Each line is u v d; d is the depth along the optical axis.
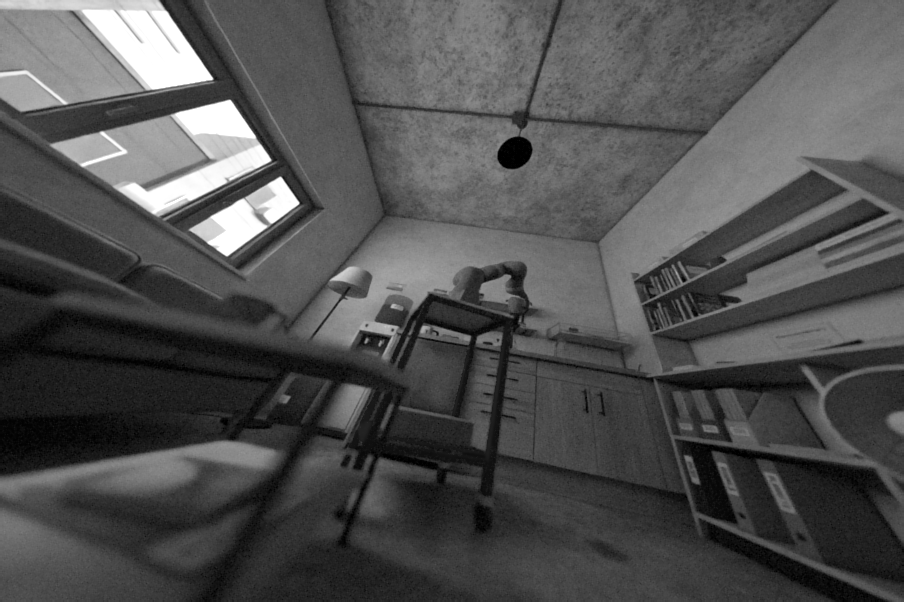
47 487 0.278
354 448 0.938
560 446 1.247
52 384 0.518
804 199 1.125
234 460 0.475
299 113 1.728
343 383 0.249
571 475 1.216
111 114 0.965
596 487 1.188
